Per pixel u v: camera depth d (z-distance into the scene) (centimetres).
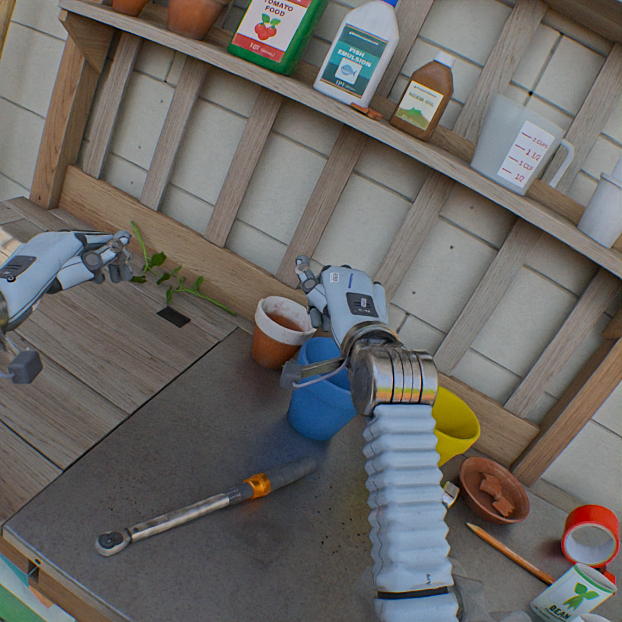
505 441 86.7
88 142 99.7
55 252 46.8
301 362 70.1
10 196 111.9
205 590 47.4
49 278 45.5
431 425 44.9
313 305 69.4
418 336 90.9
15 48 97.6
